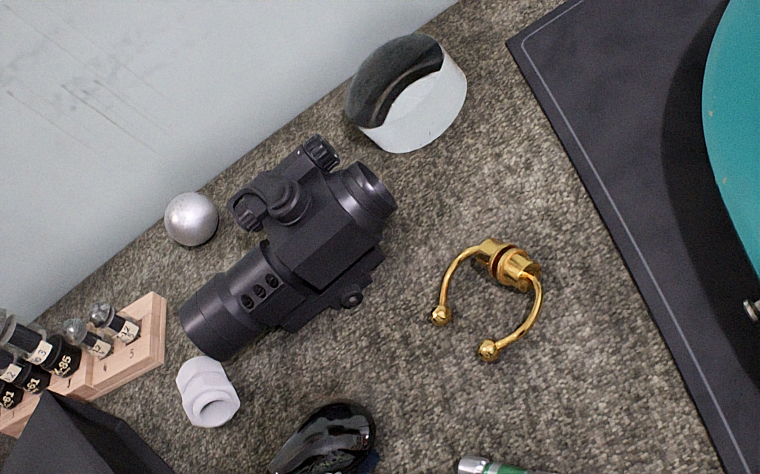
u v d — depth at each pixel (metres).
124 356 0.593
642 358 0.366
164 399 0.566
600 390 0.371
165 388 0.571
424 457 0.413
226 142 0.647
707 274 0.362
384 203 0.456
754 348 0.330
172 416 0.551
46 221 0.667
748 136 0.330
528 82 0.495
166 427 0.550
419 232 0.494
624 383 0.365
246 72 0.600
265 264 0.467
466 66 0.542
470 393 0.415
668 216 0.389
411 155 0.532
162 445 0.543
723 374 0.334
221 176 0.660
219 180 0.659
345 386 0.469
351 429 0.425
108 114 0.600
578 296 0.404
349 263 0.472
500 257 0.424
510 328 0.420
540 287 0.406
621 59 0.457
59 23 0.531
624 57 0.456
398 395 0.443
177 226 0.597
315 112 0.623
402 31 0.601
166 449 0.538
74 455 0.467
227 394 0.502
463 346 0.433
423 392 0.434
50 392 0.530
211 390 0.495
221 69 0.593
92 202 0.663
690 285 0.365
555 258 0.424
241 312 0.474
